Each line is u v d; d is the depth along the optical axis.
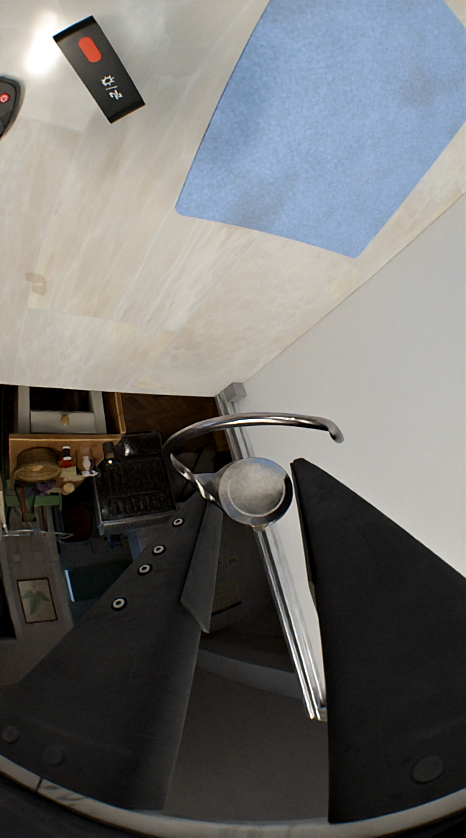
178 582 0.068
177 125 0.243
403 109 0.236
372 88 0.215
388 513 0.456
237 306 0.521
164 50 0.173
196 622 0.063
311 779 0.474
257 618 3.382
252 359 0.702
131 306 0.457
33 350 0.478
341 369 0.576
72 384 0.601
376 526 0.060
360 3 0.126
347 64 0.192
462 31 0.118
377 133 0.268
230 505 0.098
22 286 0.361
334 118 0.251
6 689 1.575
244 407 0.789
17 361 0.489
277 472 0.105
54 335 0.462
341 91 0.221
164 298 0.461
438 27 0.126
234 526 4.169
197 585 0.070
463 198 0.366
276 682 1.469
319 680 0.450
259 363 0.728
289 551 0.616
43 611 2.352
